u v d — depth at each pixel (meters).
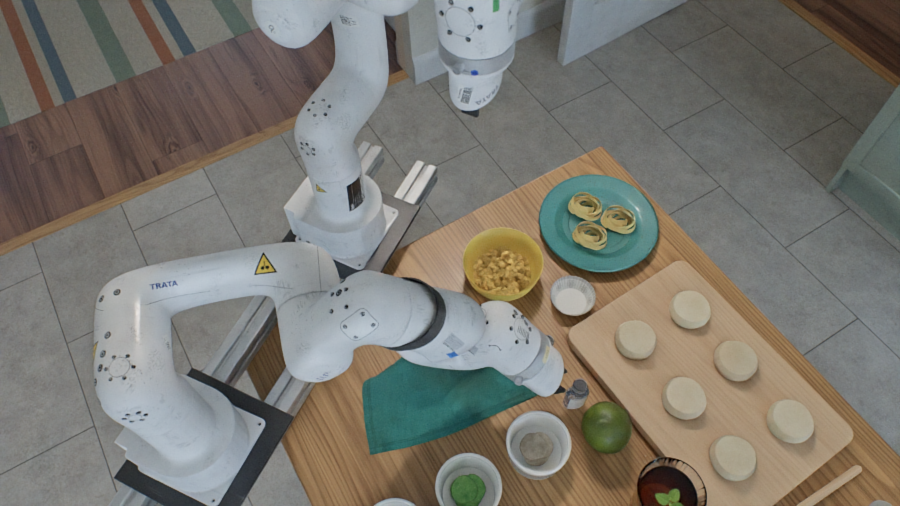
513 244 1.160
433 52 2.589
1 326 2.135
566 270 1.154
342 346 0.736
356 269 1.108
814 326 2.089
